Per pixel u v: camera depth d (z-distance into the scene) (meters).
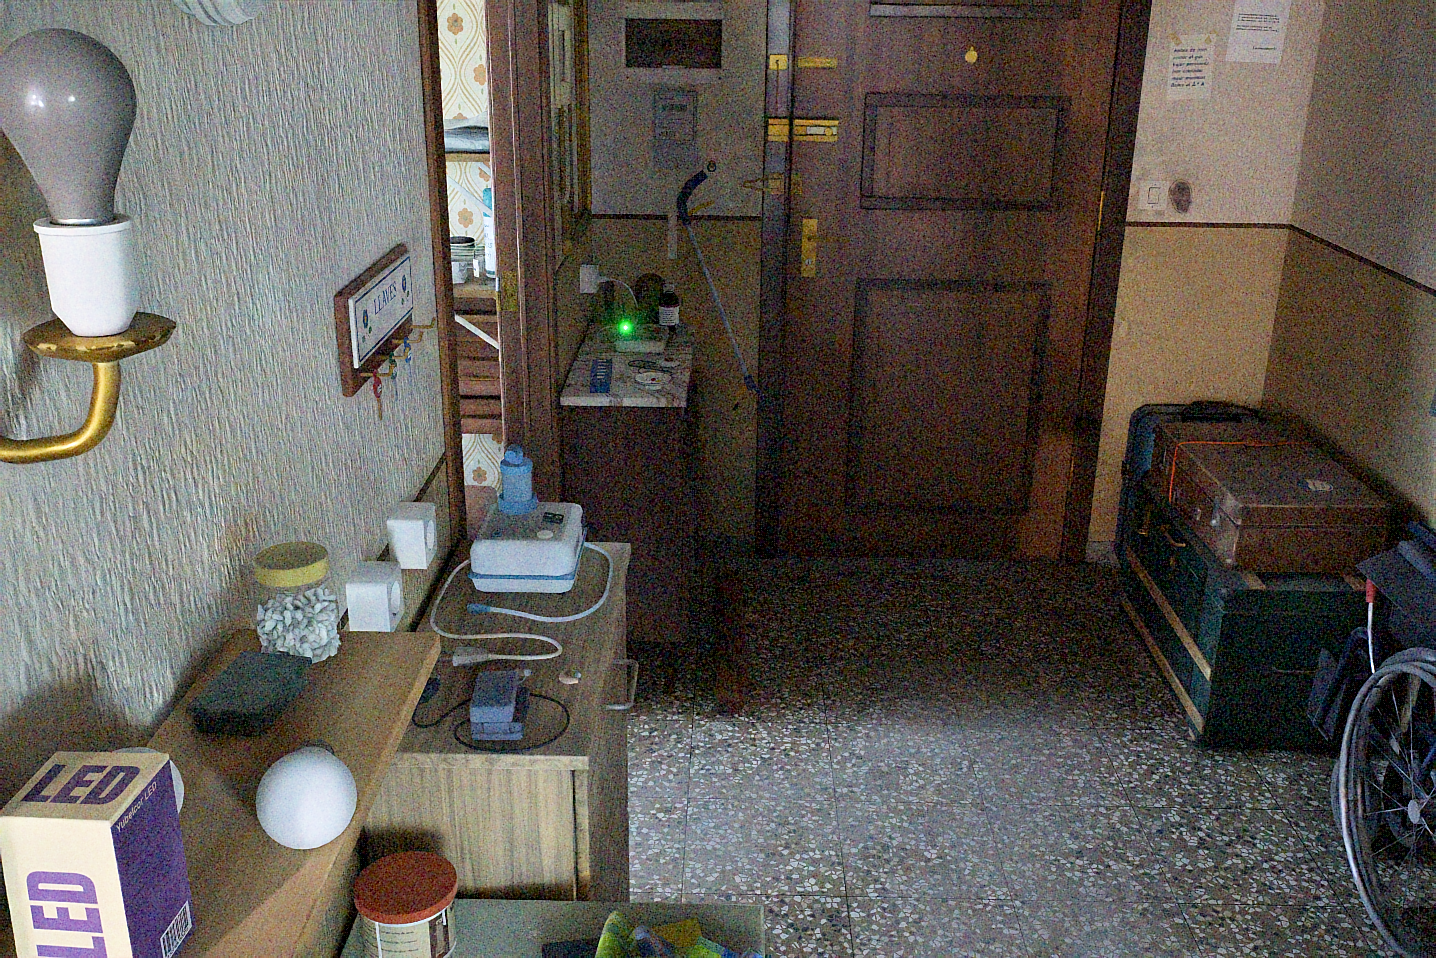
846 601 3.938
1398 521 3.174
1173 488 3.454
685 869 2.752
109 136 0.593
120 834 0.663
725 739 3.220
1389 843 2.862
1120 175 3.774
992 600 3.955
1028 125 3.736
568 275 3.339
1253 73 3.684
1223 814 2.954
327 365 1.371
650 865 2.763
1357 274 3.405
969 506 4.138
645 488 3.203
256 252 1.162
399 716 0.969
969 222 3.841
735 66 3.702
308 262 1.304
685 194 3.787
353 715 0.969
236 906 0.770
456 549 1.966
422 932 1.358
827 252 3.879
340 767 0.820
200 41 1.034
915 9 3.631
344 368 1.407
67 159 0.588
